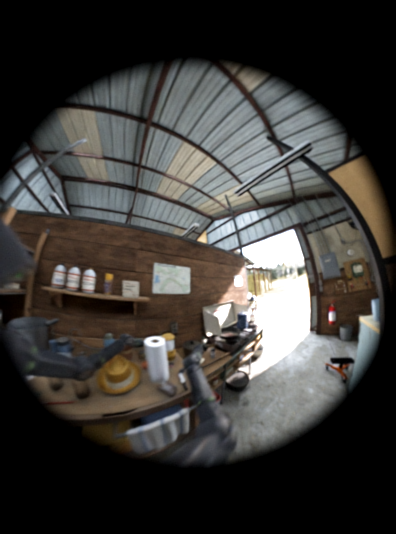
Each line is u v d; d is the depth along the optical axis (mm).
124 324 641
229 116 474
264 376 607
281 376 485
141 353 499
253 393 425
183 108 441
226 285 1442
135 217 3743
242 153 1092
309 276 1330
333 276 768
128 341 394
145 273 867
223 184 2199
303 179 938
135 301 631
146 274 870
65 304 389
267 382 498
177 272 1050
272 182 1494
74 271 422
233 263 1687
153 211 3745
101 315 554
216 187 2424
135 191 2635
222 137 874
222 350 672
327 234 914
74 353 257
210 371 428
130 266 803
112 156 1188
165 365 350
